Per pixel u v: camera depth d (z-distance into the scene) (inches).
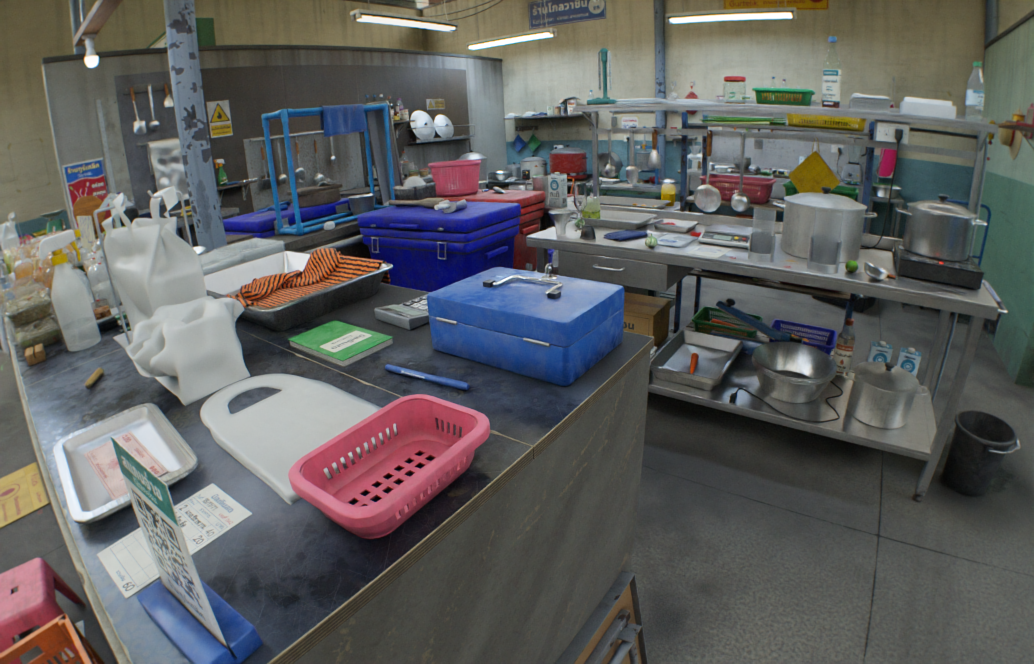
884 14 146.16
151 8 155.92
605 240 81.33
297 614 13.70
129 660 11.43
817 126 77.98
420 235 89.73
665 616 51.45
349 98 184.00
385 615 15.84
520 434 22.71
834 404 73.24
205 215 71.78
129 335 36.85
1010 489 59.67
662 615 51.63
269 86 156.07
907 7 140.12
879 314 129.99
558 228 86.05
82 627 46.90
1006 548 50.02
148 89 122.49
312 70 167.82
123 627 12.45
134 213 78.09
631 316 93.67
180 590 12.37
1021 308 89.89
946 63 139.43
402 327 35.30
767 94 75.95
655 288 76.09
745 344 91.36
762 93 76.19
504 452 21.50
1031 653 36.11
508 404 25.22
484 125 251.13
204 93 138.33
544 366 26.70
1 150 126.22
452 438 21.69
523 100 252.51
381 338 32.68
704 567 57.44
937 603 45.70
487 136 254.79
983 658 37.69
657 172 212.27
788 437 80.73
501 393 26.28
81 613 48.85
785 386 72.89
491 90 249.56
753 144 195.62
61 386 28.72
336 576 15.22
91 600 13.71
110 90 114.56
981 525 54.79
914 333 116.39
